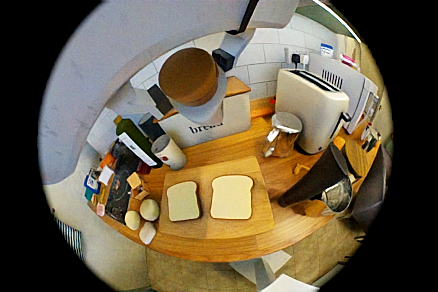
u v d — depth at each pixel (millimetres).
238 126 347
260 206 185
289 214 158
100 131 483
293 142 214
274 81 430
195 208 208
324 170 63
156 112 58
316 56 205
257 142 323
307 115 183
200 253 147
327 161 59
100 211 225
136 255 465
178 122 309
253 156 275
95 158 584
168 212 211
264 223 156
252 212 173
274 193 206
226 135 372
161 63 325
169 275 401
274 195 203
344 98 89
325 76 218
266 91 474
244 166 263
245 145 329
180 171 308
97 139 526
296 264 257
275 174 237
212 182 245
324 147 193
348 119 86
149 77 357
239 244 149
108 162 477
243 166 264
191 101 61
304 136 215
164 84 51
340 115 111
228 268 475
